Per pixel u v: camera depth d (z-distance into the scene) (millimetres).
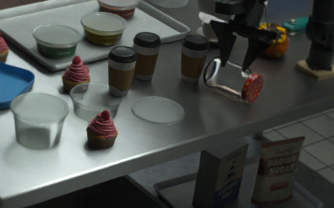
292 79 2198
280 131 3750
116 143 1845
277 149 2743
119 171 1796
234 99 2072
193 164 2983
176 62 2212
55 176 1715
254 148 3118
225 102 2054
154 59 2077
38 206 2480
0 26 2278
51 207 2512
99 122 1803
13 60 2126
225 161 2658
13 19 2324
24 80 2039
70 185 1727
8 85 2010
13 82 2025
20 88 2004
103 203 2597
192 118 1972
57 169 1737
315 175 3005
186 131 1919
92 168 1753
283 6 2619
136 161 1813
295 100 2101
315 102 2109
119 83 1997
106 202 2586
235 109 2030
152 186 2842
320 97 2128
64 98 1989
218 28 1913
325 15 2130
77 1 2458
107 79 2092
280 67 2251
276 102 2082
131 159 1802
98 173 1760
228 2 1828
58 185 1707
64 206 2543
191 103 2032
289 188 2829
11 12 2330
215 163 2647
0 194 1644
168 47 2284
